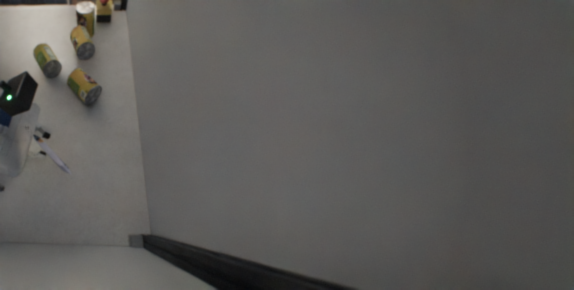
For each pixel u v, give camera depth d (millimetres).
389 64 91
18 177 510
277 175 145
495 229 67
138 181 494
